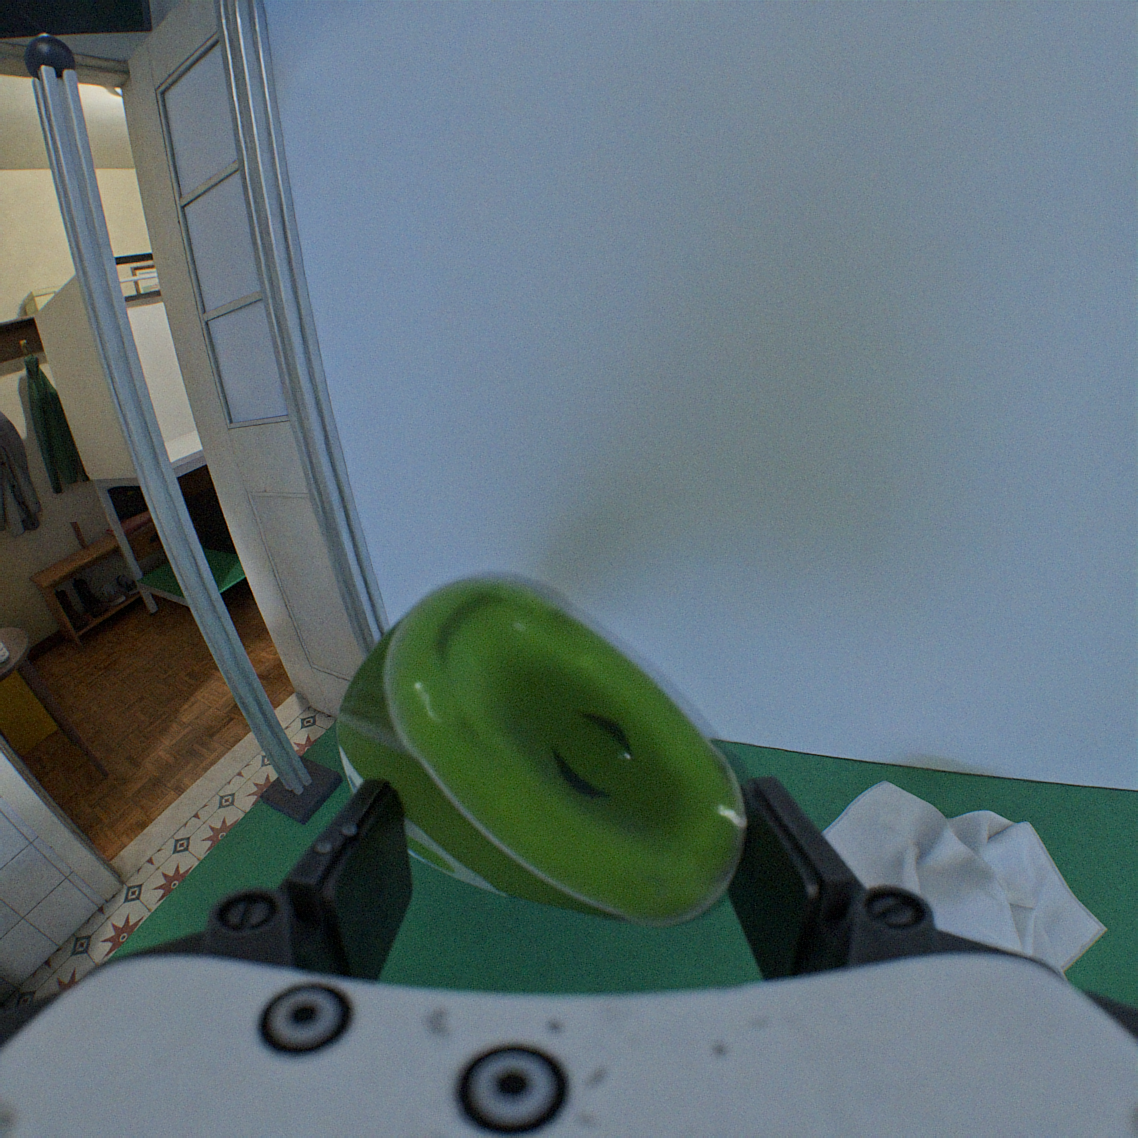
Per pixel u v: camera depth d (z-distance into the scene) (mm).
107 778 1471
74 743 1622
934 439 278
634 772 93
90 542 2508
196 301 1060
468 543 467
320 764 482
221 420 1221
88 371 1660
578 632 100
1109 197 169
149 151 882
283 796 431
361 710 99
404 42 263
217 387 1170
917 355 259
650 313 313
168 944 57
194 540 325
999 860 284
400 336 389
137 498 2632
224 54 276
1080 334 209
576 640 99
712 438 339
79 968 880
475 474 428
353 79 287
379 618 552
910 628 342
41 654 2265
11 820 851
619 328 326
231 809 1368
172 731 1689
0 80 1062
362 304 387
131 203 2257
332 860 74
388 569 525
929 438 279
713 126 238
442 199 320
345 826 84
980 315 232
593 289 319
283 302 379
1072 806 317
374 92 289
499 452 409
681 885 88
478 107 276
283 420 1118
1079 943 229
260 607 1667
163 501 298
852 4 174
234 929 59
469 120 283
